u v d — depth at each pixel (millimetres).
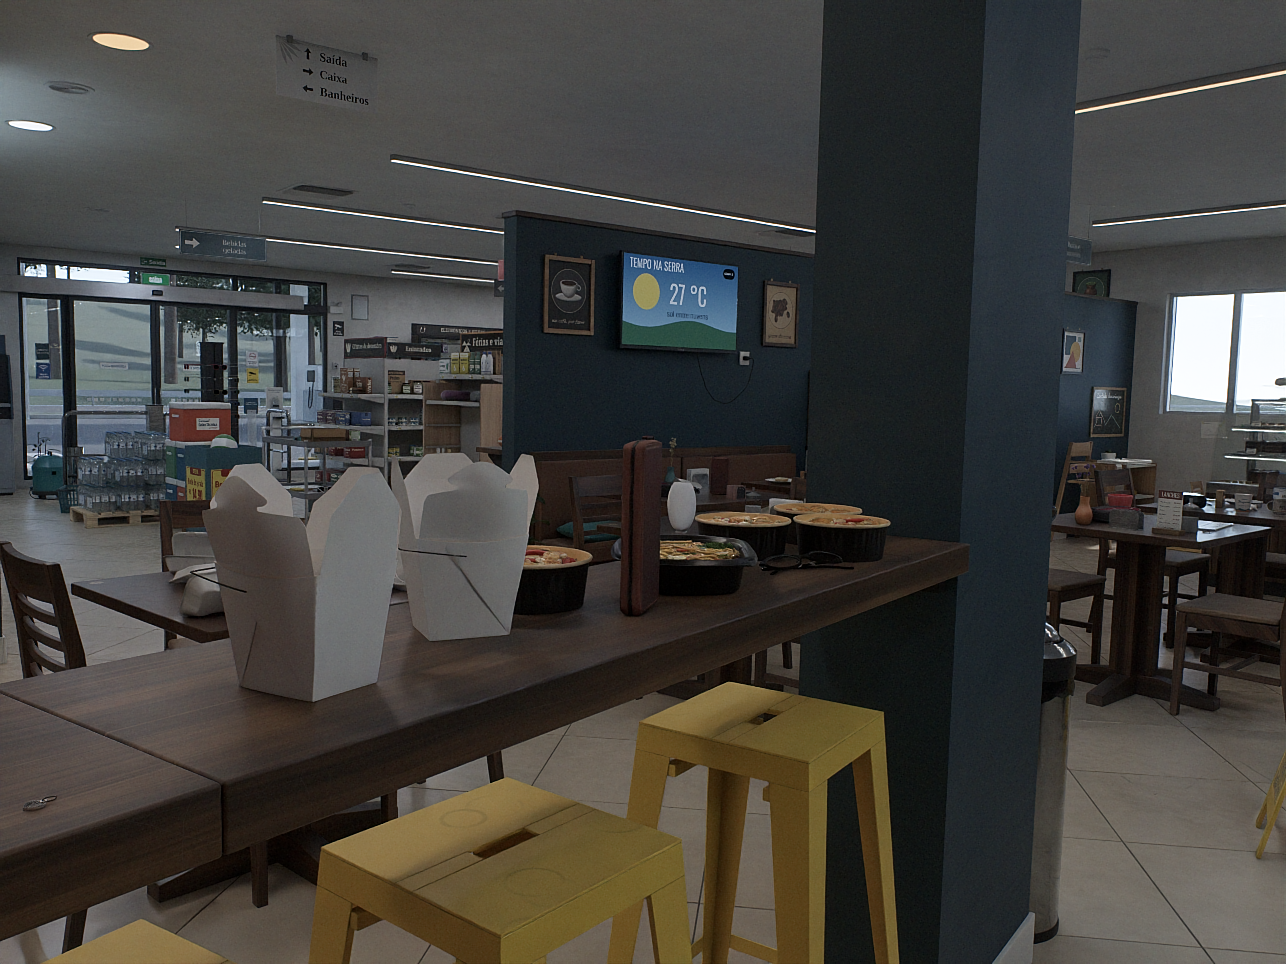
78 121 6032
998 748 2131
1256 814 3331
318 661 845
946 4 1806
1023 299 2052
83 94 5418
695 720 1706
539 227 5781
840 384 1965
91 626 5499
